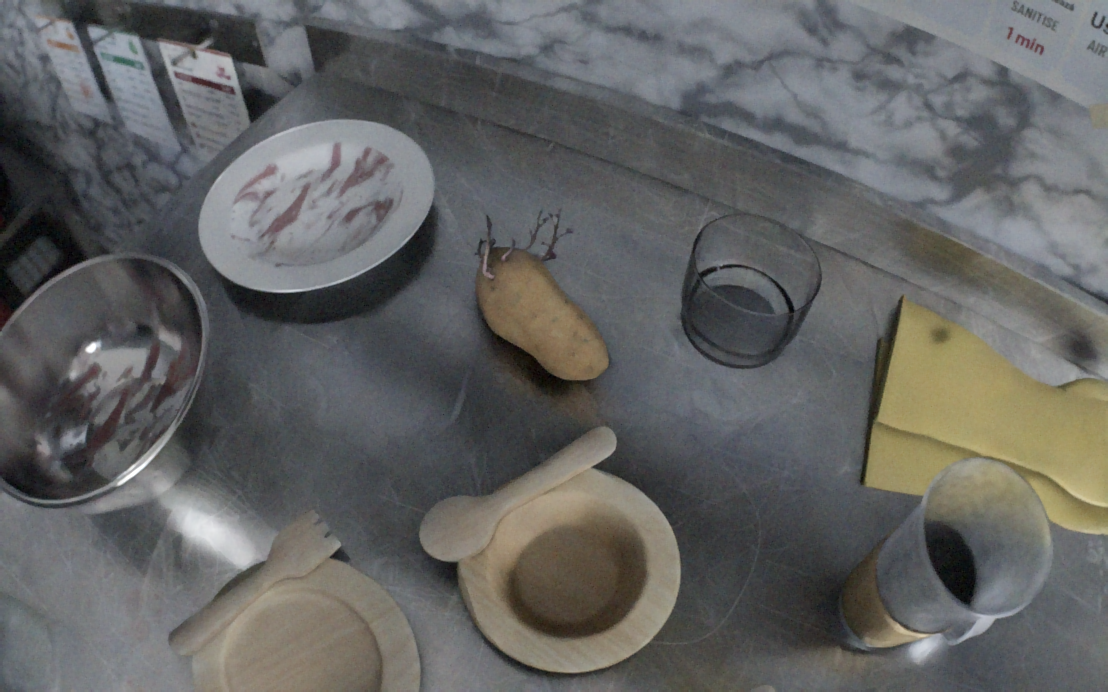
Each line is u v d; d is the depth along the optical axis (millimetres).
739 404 437
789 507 395
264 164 538
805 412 434
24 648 313
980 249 445
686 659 342
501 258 436
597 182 553
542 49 541
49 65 990
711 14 447
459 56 557
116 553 360
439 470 407
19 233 1586
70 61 865
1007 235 448
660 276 497
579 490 370
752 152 493
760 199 521
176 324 431
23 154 1369
